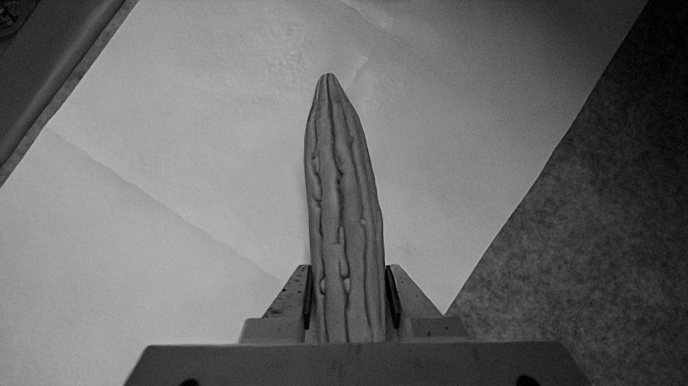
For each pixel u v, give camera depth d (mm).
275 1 176
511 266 187
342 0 180
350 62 179
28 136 169
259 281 174
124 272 170
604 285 191
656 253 194
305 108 176
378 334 145
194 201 172
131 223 170
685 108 196
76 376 166
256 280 174
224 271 174
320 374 94
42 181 168
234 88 175
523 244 188
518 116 187
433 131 183
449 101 184
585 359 189
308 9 177
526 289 187
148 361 97
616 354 191
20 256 166
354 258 140
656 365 193
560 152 190
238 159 174
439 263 183
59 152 168
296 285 145
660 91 195
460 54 184
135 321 169
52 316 167
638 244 193
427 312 129
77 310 168
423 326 118
